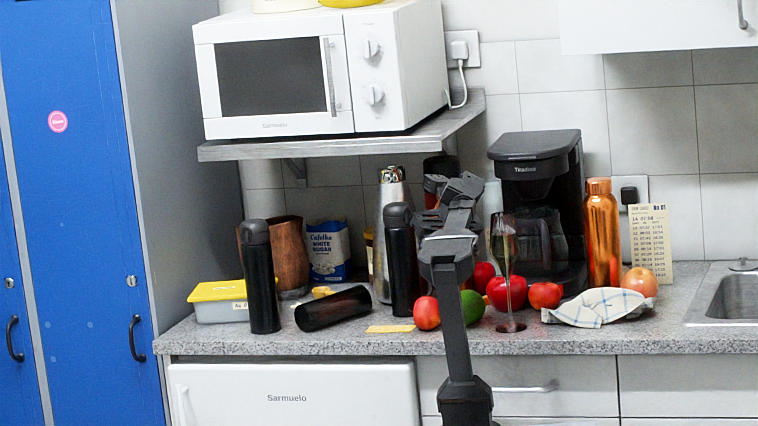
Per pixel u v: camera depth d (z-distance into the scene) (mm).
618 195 3937
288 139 3818
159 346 3767
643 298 3537
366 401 3629
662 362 3426
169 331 3837
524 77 3952
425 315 3590
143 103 3780
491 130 4012
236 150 3829
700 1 3480
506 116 3991
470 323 3602
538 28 3920
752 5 3445
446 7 3982
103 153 3762
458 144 4049
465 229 3168
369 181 4149
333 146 3747
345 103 3710
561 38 3601
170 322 3887
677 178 3888
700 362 3398
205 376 3747
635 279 3582
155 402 3878
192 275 4000
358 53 3671
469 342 3515
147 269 3798
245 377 3714
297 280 3975
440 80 3927
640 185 3913
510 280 3657
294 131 3767
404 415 3607
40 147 3813
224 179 4179
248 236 3679
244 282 3916
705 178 3866
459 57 3959
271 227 3945
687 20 3500
